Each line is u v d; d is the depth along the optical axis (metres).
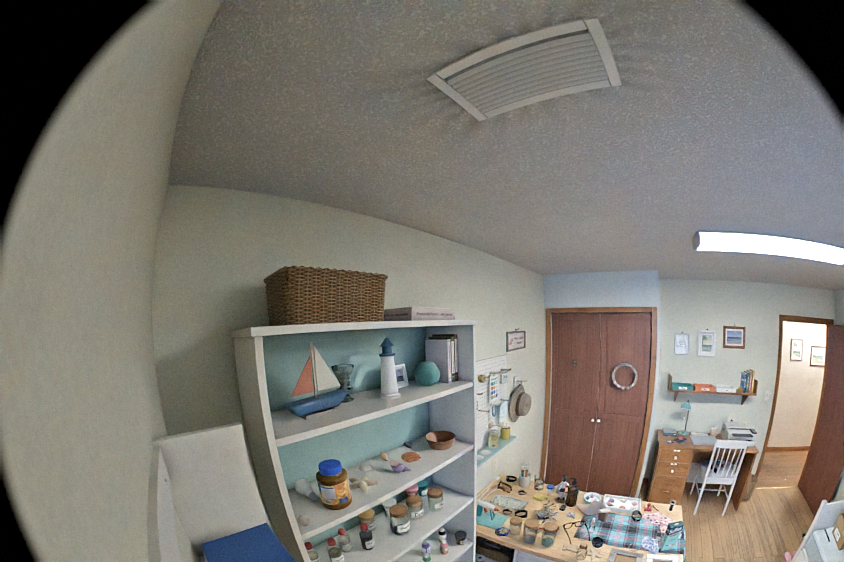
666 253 1.513
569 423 2.791
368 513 1.049
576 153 0.623
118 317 0.188
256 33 0.161
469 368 1.271
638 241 1.364
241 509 0.441
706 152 0.419
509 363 2.209
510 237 1.511
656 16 0.107
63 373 0.054
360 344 1.107
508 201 1.016
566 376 2.780
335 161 0.656
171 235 0.524
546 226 1.294
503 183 0.861
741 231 0.817
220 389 0.697
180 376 0.591
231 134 0.403
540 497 1.729
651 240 1.305
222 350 0.702
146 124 0.113
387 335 1.216
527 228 1.342
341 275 0.758
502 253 1.894
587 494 1.684
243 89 0.282
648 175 0.650
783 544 0.782
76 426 0.062
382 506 1.201
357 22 0.209
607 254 1.753
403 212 1.115
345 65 0.309
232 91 0.273
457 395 1.326
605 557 1.083
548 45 0.260
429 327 1.391
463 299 1.689
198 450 0.385
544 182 0.831
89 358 0.098
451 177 0.823
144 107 0.083
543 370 2.869
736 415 2.021
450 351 1.245
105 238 0.113
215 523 0.387
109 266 0.139
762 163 0.315
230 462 0.437
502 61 0.318
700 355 2.300
